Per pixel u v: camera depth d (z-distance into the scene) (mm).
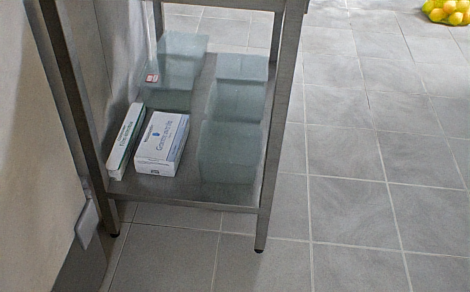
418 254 1330
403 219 1430
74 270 983
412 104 1916
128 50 1472
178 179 1207
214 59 1687
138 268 1248
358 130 1763
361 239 1362
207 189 1185
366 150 1674
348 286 1238
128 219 1376
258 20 2449
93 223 1043
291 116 1810
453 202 1496
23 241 744
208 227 1367
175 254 1289
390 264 1299
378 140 1722
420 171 1602
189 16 2445
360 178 1560
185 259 1278
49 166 814
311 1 2675
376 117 1833
